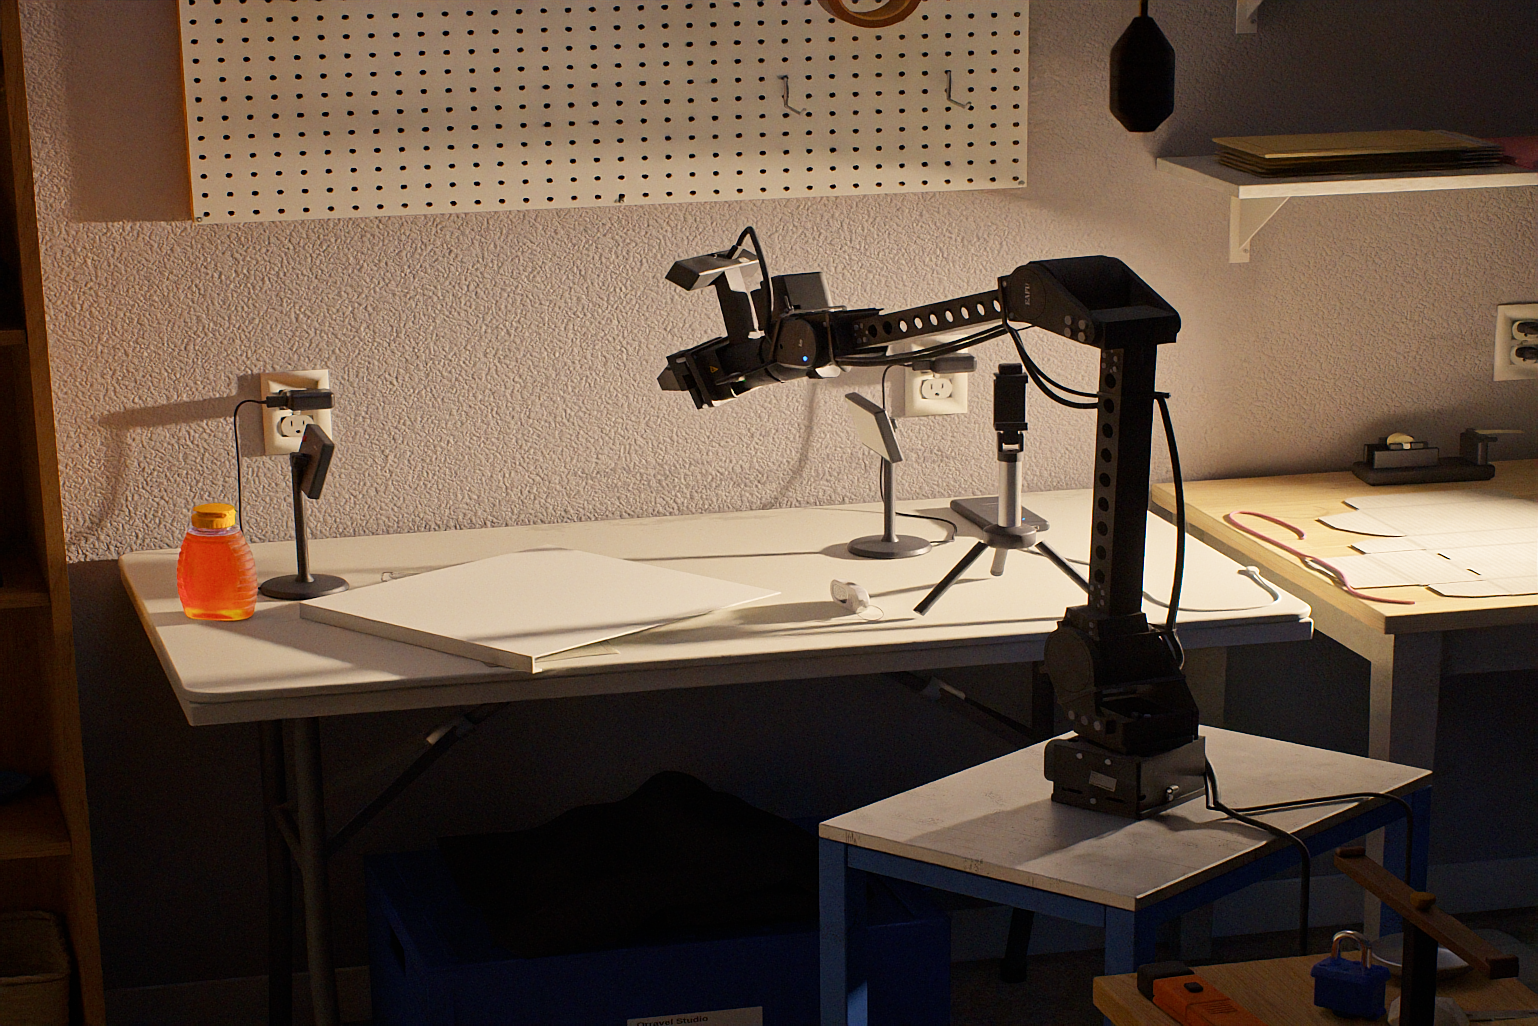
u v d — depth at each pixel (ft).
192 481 13.193
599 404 13.482
